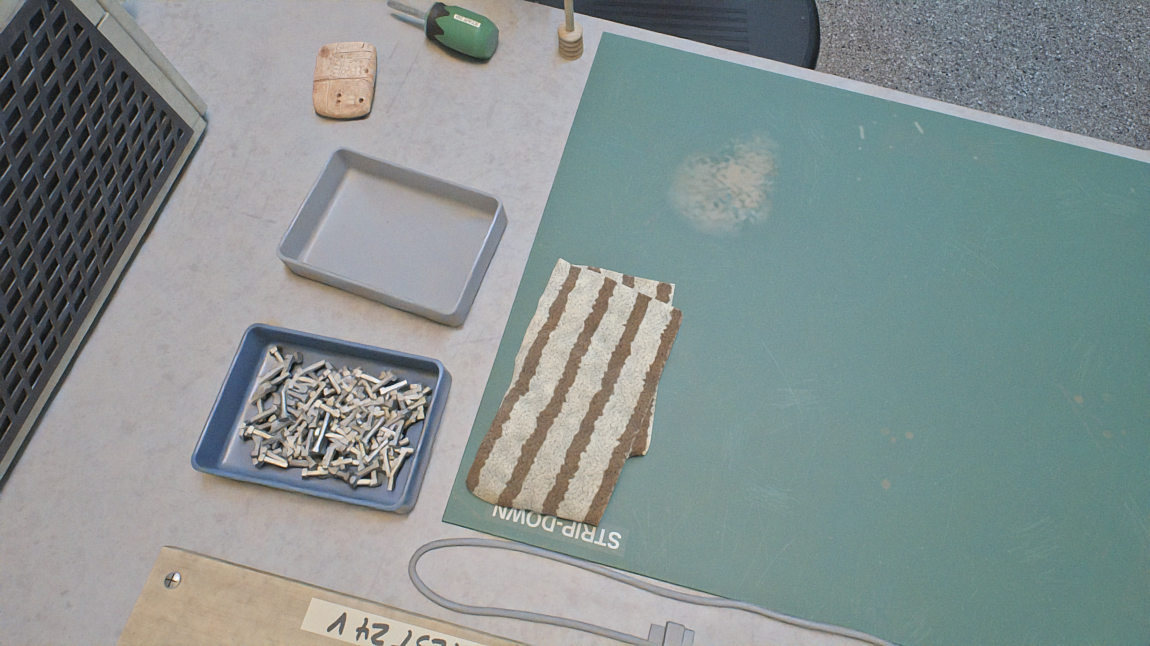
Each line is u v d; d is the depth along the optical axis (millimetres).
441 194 519
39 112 393
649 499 449
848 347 497
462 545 432
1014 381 495
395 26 585
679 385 479
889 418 479
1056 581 445
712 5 1374
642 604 428
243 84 554
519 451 438
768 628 428
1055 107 1657
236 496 438
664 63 584
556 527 439
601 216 525
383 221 513
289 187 522
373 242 506
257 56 565
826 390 484
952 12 1751
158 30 569
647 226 524
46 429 446
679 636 415
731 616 429
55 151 407
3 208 384
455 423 463
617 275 498
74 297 443
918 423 479
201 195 515
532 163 542
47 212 411
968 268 527
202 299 485
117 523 428
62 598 411
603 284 490
